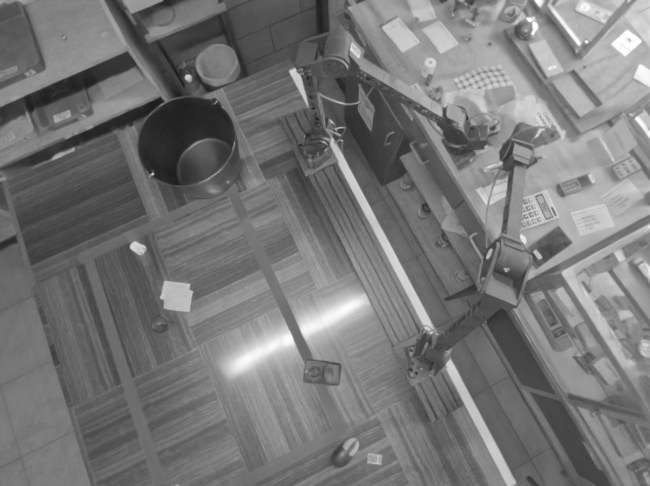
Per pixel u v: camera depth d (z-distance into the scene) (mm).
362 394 1261
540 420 1849
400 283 1344
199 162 1456
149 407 1261
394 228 2212
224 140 1465
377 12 1459
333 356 1290
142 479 1211
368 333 1306
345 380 1272
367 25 1446
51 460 1953
